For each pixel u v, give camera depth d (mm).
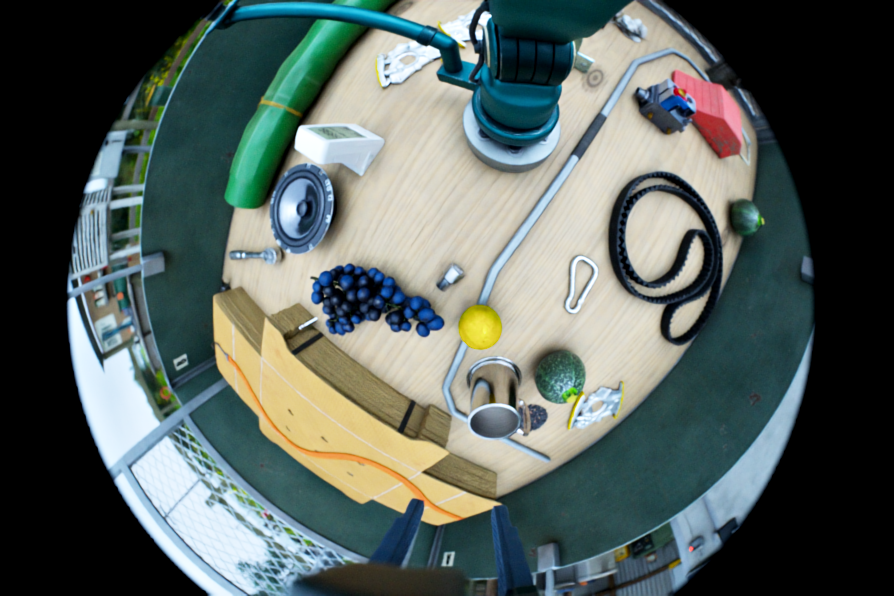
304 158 362
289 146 358
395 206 364
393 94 298
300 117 307
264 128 257
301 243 341
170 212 229
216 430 435
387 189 357
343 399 374
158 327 293
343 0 127
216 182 323
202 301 463
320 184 306
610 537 183
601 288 335
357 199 371
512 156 266
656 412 314
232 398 576
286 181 313
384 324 433
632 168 258
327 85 302
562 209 314
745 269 179
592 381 386
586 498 318
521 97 152
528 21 51
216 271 480
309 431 448
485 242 355
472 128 263
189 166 219
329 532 416
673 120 159
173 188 206
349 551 383
